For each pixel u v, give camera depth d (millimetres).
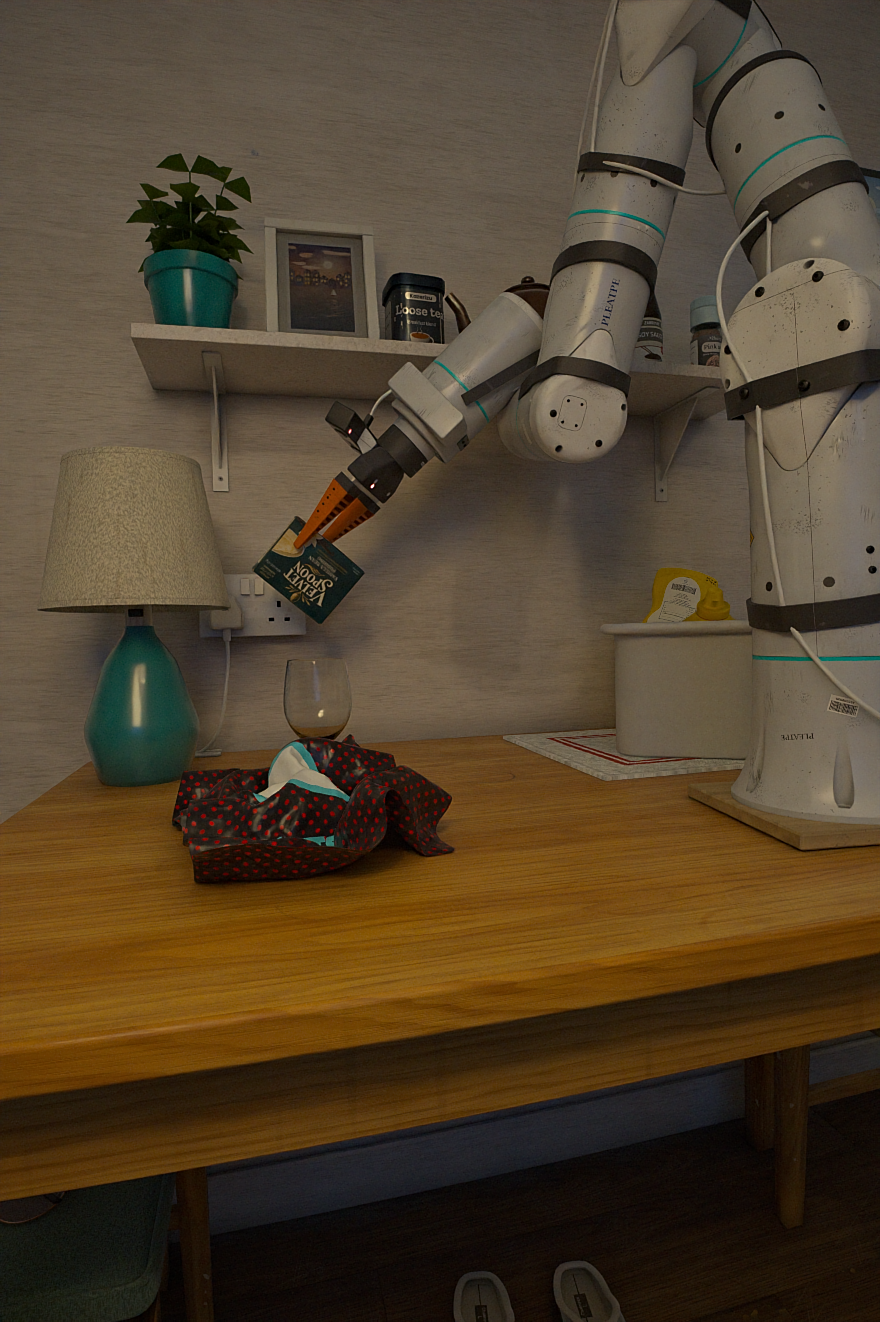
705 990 402
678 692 829
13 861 513
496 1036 371
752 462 574
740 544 1234
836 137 599
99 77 961
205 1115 336
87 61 956
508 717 1136
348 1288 941
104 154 966
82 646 979
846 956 370
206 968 338
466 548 1111
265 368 929
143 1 971
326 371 947
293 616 1012
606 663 1176
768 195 601
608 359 703
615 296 694
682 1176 1125
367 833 468
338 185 1046
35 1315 442
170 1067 287
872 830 491
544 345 730
